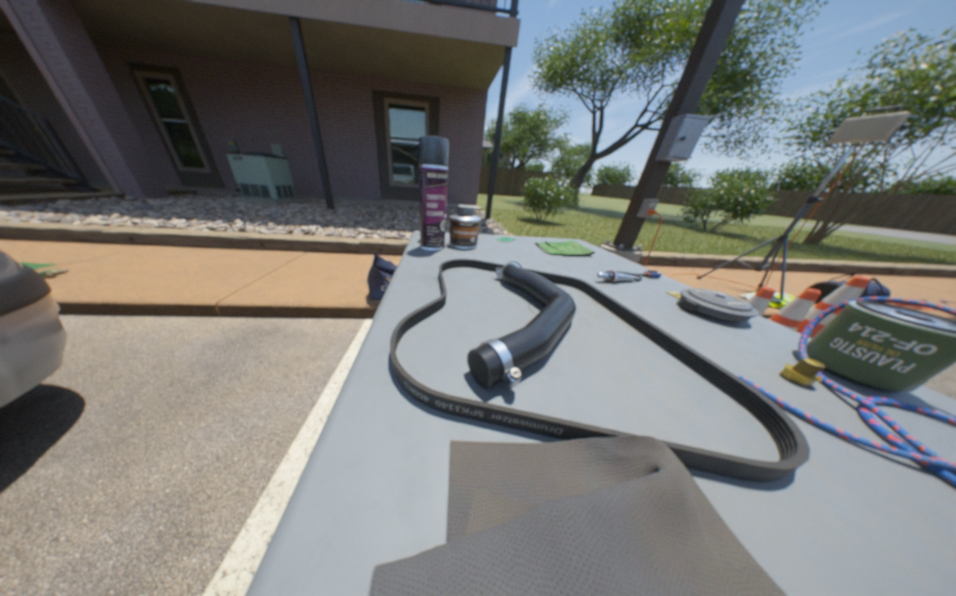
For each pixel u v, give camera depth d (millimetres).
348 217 3645
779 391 212
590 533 101
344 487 125
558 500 112
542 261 529
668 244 3956
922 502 138
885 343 208
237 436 818
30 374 689
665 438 163
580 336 269
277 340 1285
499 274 403
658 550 102
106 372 1021
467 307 313
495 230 3455
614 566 94
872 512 132
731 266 2903
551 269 482
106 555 556
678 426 172
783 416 167
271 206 3895
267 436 825
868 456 161
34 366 696
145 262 1878
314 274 1894
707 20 1150
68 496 646
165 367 1067
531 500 124
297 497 121
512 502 120
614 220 6882
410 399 178
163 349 1166
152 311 1394
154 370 1048
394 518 115
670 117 1323
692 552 105
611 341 265
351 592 94
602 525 105
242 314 1451
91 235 2166
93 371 1021
